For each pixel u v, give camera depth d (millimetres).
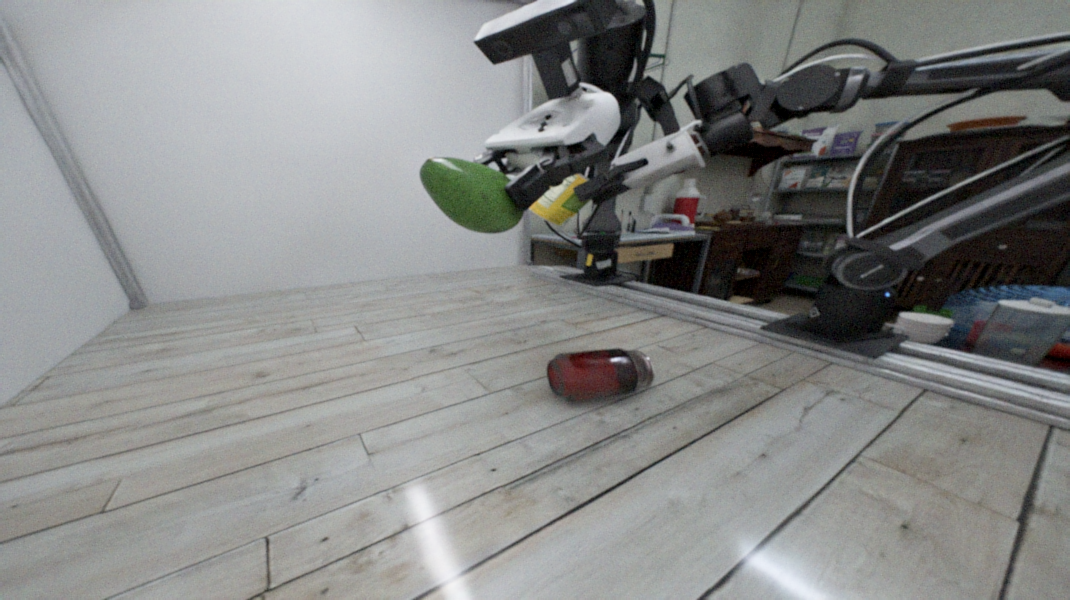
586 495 256
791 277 3056
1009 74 336
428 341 542
